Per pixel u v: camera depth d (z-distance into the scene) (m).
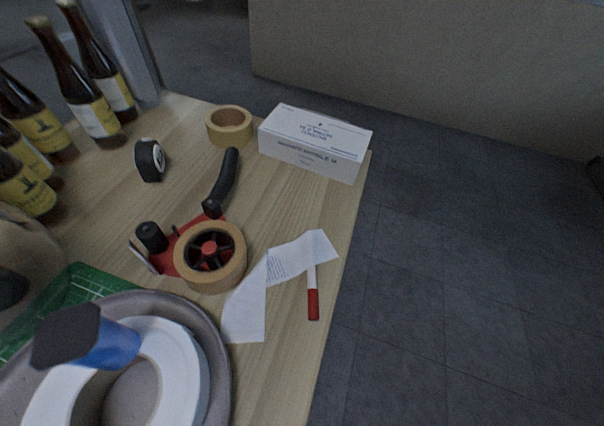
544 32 1.634
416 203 1.668
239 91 2.319
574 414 1.032
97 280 0.367
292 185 0.521
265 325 0.354
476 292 1.320
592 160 2.079
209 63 2.598
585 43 1.610
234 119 0.611
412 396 1.019
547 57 1.718
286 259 0.417
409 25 1.837
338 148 0.507
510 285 1.363
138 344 0.265
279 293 0.383
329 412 0.964
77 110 0.455
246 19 3.484
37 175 0.382
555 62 1.723
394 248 1.439
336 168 0.519
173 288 0.373
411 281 1.325
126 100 0.560
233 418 0.290
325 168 0.531
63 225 0.419
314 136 0.524
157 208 0.456
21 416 0.265
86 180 0.480
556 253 1.523
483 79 1.929
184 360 0.263
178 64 2.525
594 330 1.254
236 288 0.371
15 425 0.261
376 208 1.609
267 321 0.357
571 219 1.709
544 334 1.220
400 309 1.229
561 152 2.125
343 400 0.990
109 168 0.504
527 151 2.155
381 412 0.978
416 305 1.249
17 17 2.848
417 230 1.532
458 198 1.732
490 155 2.071
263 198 0.493
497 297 1.314
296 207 0.487
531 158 2.098
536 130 2.066
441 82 2.038
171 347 0.270
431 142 2.106
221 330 0.344
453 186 1.802
